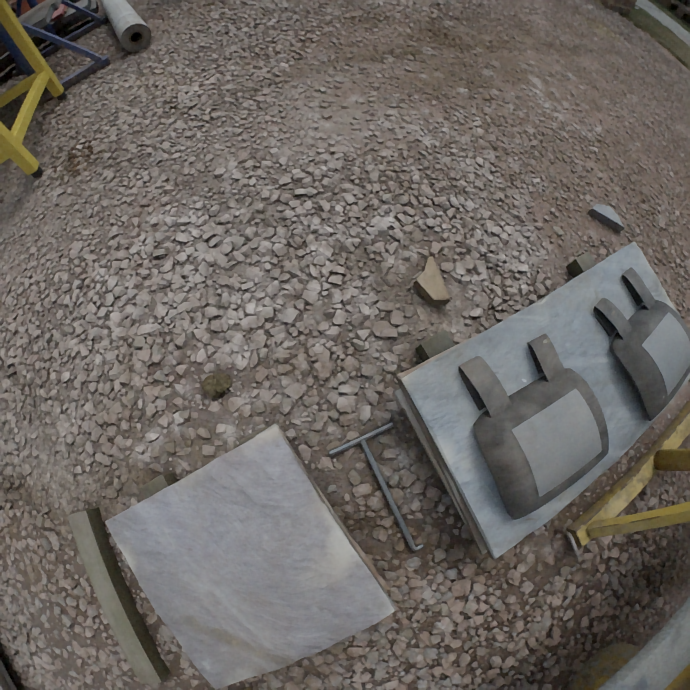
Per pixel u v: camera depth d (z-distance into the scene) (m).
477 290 0.576
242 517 0.364
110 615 0.392
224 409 0.524
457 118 0.693
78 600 0.431
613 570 0.428
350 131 0.677
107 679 0.384
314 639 0.323
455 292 0.572
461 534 0.468
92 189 0.659
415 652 0.412
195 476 0.379
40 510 0.474
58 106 0.782
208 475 0.378
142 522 0.362
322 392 0.534
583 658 0.378
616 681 0.184
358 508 0.486
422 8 0.886
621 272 0.469
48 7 0.616
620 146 0.692
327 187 0.635
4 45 0.563
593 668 0.347
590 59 0.846
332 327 0.556
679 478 0.465
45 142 0.730
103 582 0.408
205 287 0.584
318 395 0.533
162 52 0.818
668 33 1.170
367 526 0.478
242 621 0.329
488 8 0.925
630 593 0.409
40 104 0.796
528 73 0.768
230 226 0.611
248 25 0.856
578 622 0.410
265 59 0.779
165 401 0.529
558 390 0.381
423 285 0.547
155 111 0.725
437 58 0.772
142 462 0.502
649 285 0.463
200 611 0.332
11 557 0.436
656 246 0.604
